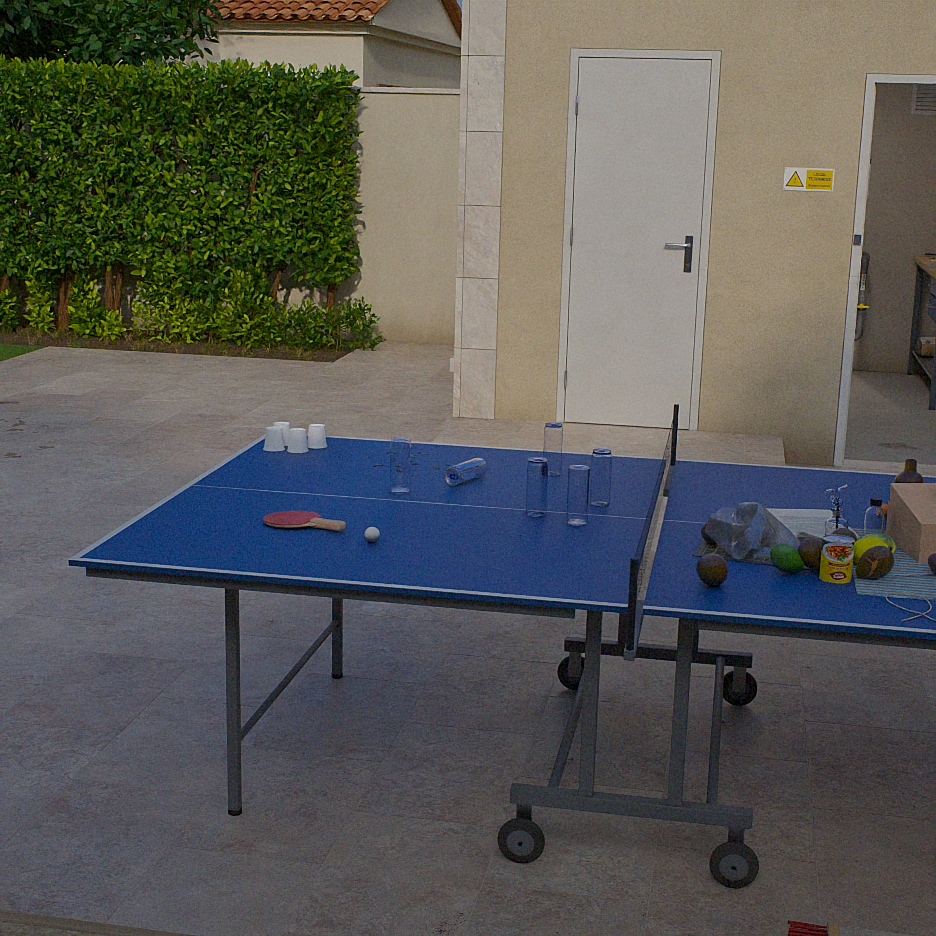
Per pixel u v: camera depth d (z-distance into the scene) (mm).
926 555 3645
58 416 8791
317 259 11247
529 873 3611
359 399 9554
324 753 4259
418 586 3380
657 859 3696
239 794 3864
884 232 10949
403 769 4168
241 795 3881
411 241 11846
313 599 5606
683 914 3442
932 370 9675
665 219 7886
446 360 11167
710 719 4574
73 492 7068
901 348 11116
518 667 4966
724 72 7668
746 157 7744
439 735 4404
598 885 3563
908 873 3657
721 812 3550
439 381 10277
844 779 4176
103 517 6650
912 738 4469
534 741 4378
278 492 4184
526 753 4295
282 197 11304
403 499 4143
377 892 3505
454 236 11771
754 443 7844
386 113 11651
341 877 3569
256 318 11508
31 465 7577
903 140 10777
